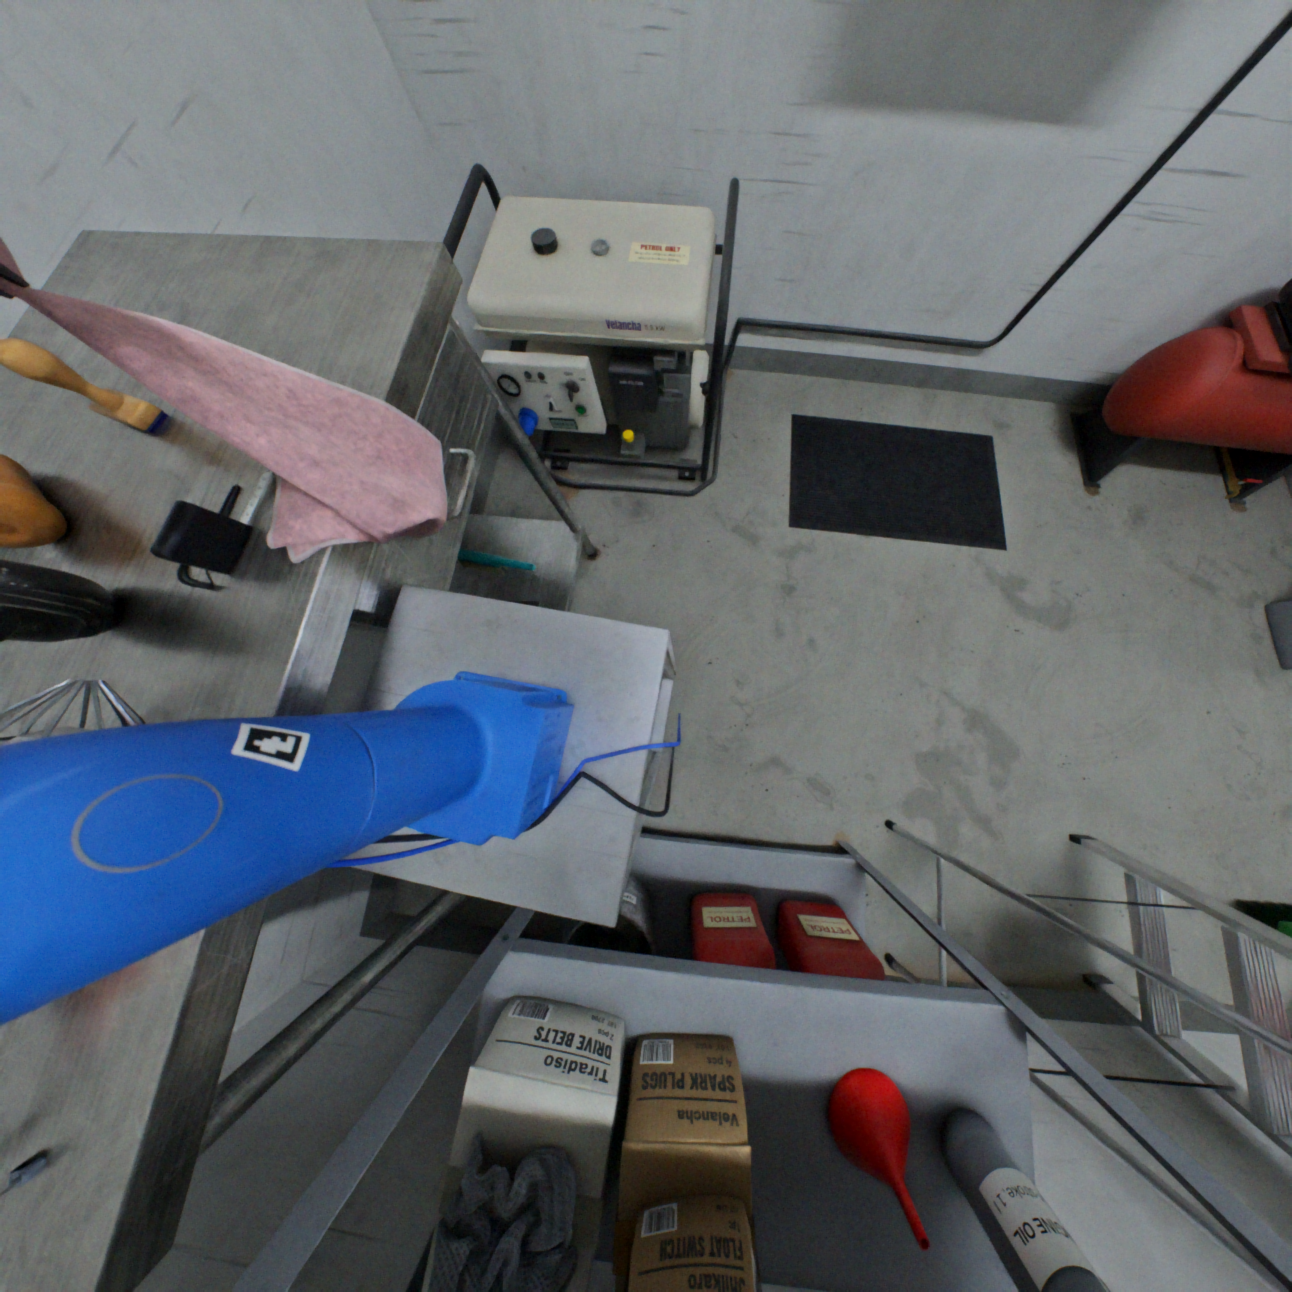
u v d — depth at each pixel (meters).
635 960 0.485
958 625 1.136
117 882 0.079
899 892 0.734
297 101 0.558
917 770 1.039
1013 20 0.592
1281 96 0.625
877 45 0.634
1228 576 1.173
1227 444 1.053
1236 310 0.875
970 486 1.244
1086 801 1.016
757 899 0.862
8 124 0.329
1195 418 0.963
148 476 0.302
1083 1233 0.461
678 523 1.217
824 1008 0.460
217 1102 0.258
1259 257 0.848
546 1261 0.315
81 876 0.074
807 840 0.999
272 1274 0.197
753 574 1.176
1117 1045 0.758
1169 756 1.043
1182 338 0.941
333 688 0.746
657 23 0.636
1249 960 0.598
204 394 0.206
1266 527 1.215
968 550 1.195
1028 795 1.021
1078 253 0.877
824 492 1.239
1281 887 0.960
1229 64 0.602
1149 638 1.125
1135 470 1.266
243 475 0.302
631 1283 0.277
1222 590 1.162
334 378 0.325
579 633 0.345
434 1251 0.331
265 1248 0.206
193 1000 0.220
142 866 0.082
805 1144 0.426
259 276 0.356
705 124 0.755
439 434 0.402
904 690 1.091
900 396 1.337
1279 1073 0.560
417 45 0.682
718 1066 0.412
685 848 0.888
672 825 1.009
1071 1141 0.570
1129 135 0.696
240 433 0.223
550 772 0.291
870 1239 0.405
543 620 0.348
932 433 1.296
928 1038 0.451
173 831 0.089
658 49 0.665
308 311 0.344
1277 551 1.194
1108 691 1.087
